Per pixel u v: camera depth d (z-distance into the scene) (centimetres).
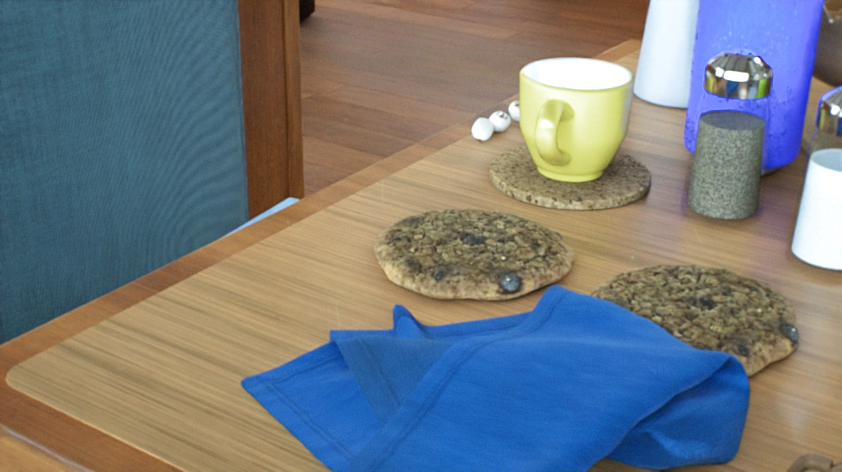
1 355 47.5
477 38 376.2
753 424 43.6
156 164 115.4
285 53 147.4
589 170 63.3
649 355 41.8
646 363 41.2
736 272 55.3
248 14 140.2
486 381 42.4
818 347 48.9
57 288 108.8
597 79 65.6
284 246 57.2
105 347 48.1
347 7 411.9
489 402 41.6
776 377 46.6
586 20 399.6
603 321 46.5
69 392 44.9
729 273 52.7
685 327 47.4
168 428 42.8
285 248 57.0
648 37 77.9
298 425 42.9
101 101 107.2
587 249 57.4
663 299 49.5
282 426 43.0
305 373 46.0
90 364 46.8
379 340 45.6
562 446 38.8
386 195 63.3
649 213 61.5
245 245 57.4
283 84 148.9
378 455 40.1
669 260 56.3
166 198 117.8
